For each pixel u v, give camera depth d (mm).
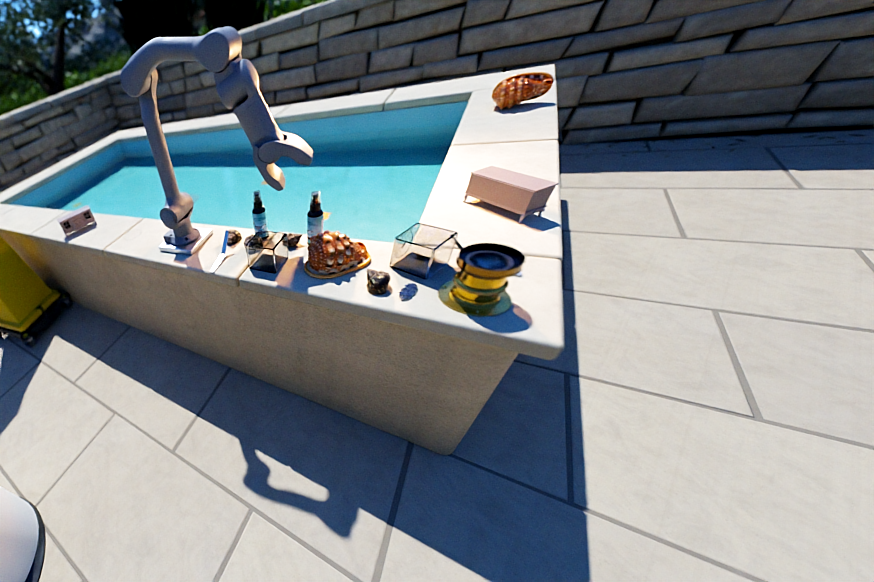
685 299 987
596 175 1524
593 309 1042
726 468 698
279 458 964
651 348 912
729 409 769
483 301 564
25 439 1276
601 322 1004
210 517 896
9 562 842
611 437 790
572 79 1632
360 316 716
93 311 1822
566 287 1128
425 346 666
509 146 960
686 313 956
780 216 1108
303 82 2341
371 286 664
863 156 1198
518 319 540
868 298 860
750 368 818
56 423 1293
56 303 1828
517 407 892
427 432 829
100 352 1542
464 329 562
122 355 1486
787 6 1235
